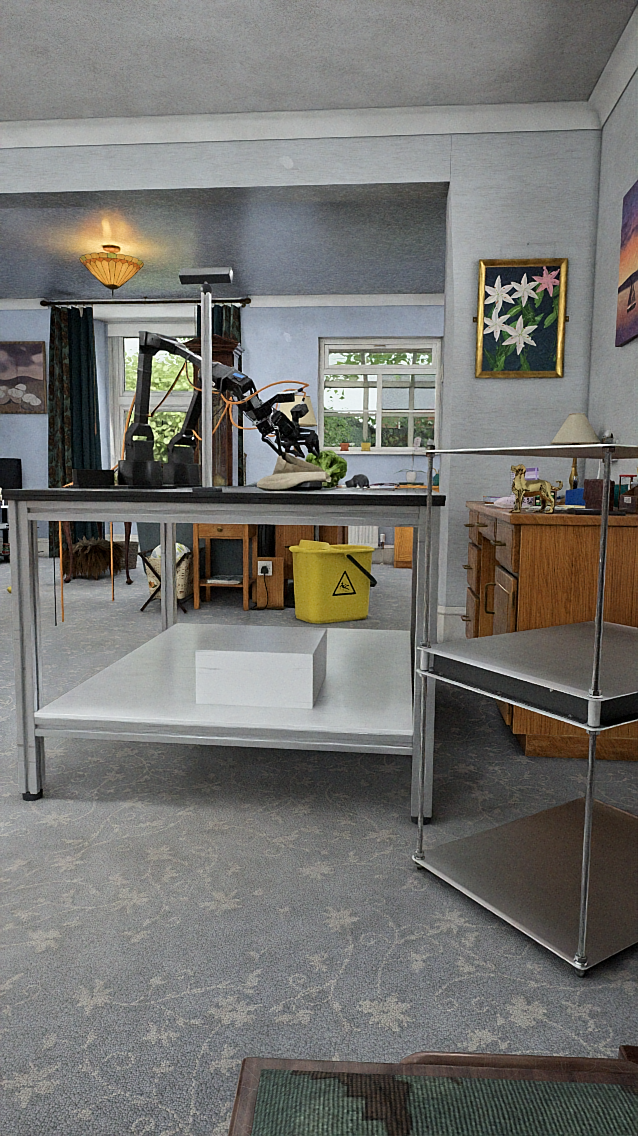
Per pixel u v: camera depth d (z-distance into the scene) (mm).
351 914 1460
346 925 1424
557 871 1580
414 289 6937
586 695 1237
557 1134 393
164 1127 978
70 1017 1175
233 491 1930
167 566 3058
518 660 1473
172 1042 1125
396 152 3643
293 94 3431
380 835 1785
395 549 7081
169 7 2804
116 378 8360
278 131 3668
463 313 3698
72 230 5369
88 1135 965
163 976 1273
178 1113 1000
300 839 1761
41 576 6279
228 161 3723
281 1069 472
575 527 2215
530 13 2817
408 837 1776
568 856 1643
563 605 2244
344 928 1415
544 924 1391
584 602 2237
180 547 4795
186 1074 1065
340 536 5389
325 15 2842
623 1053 982
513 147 3590
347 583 4421
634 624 2230
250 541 5113
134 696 2075
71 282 6817
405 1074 469
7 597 5186
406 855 1691
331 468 2519
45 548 7783
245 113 3604
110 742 2388
